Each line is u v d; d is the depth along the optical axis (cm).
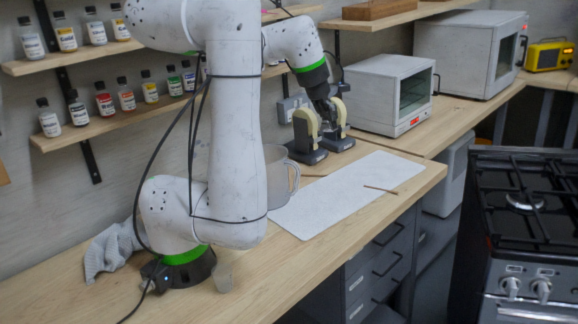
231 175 76.9
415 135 162.3
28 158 98.6
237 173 76.9
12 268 102.6
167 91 121.1
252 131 77.3
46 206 104.7
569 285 101.2
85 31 100.2
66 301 93.3
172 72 120.6
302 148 148.1
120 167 116.8
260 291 92.1
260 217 81.6
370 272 131.9
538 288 102.3
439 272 217.2
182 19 72.2
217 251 106.0
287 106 154.3
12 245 101.1
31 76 94.3
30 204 101.7
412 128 168.8
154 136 122.1
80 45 100.3
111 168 114.9
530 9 265.0
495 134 232.8
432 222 229.6
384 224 114.9
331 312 132.6
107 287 96.7
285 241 107.7
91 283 98.1
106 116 103.9
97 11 100.9
